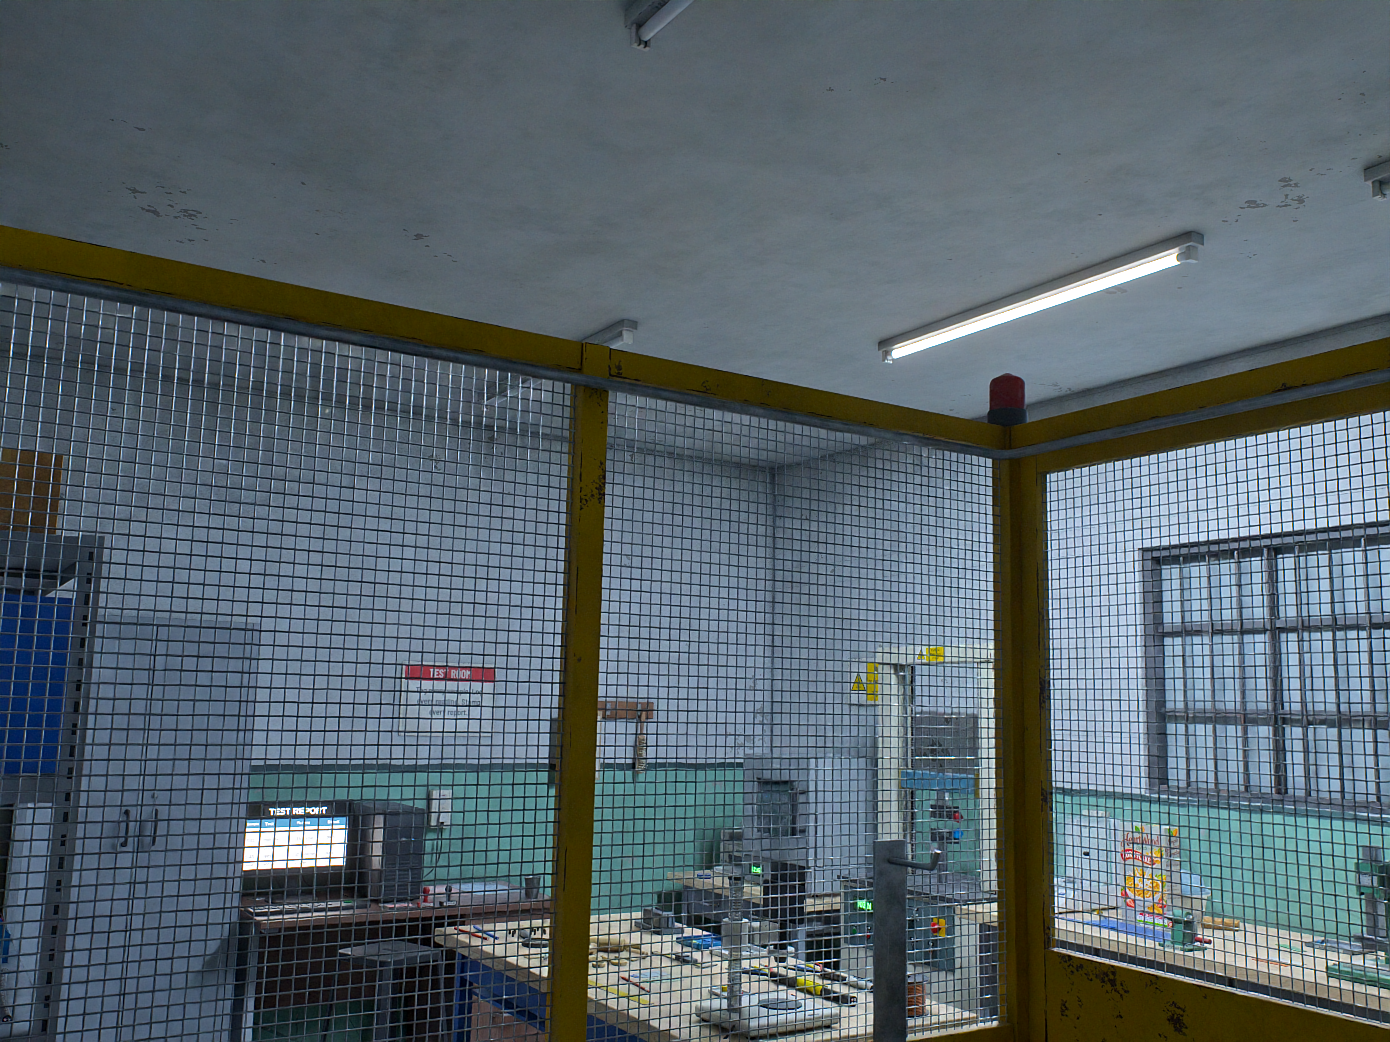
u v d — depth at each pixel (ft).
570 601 5.281
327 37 7.940
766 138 9.172
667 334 14.035
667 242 11.262
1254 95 8.400
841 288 12.373
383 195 10.382
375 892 15.975
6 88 8.742
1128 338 13.788
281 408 17.196
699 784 20.203
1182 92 8.377
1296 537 13.497
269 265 12.133
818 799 17.112
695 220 10.739
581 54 8.059
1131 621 15.078
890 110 8.705
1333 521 13.064
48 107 9.003
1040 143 9.156
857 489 19.732
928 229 10.818
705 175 9.831
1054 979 6.255
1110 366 14.899
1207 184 9.797
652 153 9.465
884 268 11.789
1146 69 8.091
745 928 8.468
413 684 17.755
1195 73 8.129
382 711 17.506
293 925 14.594
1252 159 9.349
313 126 9.171
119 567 15.875
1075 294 11.821
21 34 8.023
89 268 4.373
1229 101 8.486
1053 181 9.798
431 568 18.122
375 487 17.797
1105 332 13.592
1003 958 6.462
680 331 13.911
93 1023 14.023
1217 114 8.670
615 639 19.648
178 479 16.371
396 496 17.952
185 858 14.709
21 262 4.259
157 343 14.925
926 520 18.309
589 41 7.900
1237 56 7.915
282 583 16.949
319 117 9.028
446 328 5.077
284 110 8.936
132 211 10.879
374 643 17.547
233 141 9.457
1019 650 6.653
